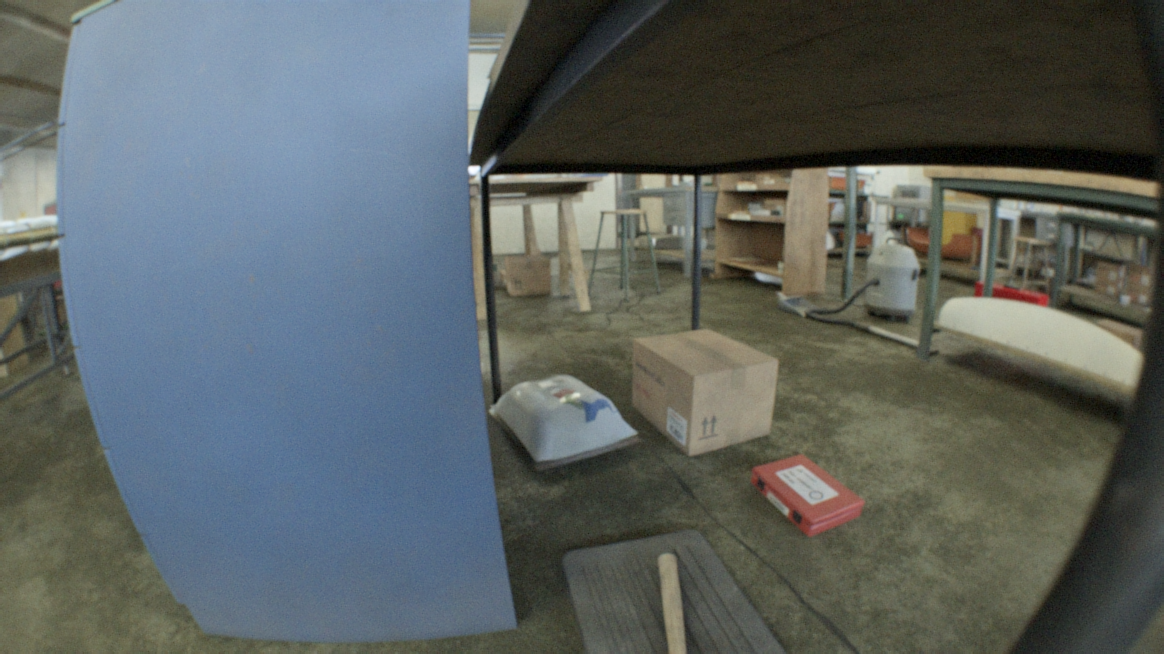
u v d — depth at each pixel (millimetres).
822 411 1381
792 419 1346
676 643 548
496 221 6311
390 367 501
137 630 409
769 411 1245
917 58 280
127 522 672
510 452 1221
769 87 450
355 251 464
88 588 427
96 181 331
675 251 4624
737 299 3125
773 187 3209
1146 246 2522
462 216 491
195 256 403
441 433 535
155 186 367
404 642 584
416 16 424
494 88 468
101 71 296
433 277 495
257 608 502
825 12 237
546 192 3704
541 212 6465
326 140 428
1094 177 850
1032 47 184
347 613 548
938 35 225
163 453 424
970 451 1008
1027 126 376
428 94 450
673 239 4742
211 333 426
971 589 557
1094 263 3385
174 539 444
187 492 443
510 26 325
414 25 426
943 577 612
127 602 456
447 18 434
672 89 489
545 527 910
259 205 419
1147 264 2534
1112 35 111
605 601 671
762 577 726
